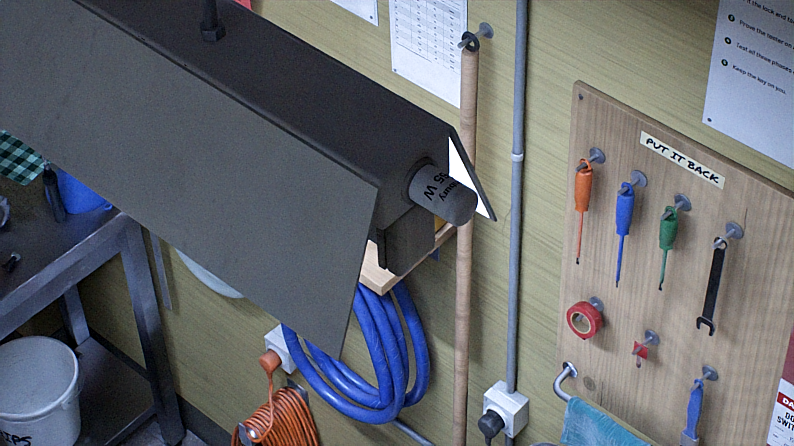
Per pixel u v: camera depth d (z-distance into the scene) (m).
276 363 3.131
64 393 3.485
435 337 2.765
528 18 2.110
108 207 3.188
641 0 1.943
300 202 0.830
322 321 0.843
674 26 1.929
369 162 0.803
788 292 2.036
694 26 1.906
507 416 2.652
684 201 2.072
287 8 2.504
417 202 0.812
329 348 0.845
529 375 2.618
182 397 3.768
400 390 2.738
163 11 0.895
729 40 1.875
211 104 0.855
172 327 3.569
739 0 1.829
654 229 2.152
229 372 3.487
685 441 2.321
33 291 3.080
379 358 2.675
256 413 3.238
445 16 2.229
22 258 3.097
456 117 2.351
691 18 1.902
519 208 2.346
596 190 2.193
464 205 0.797
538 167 2.280
